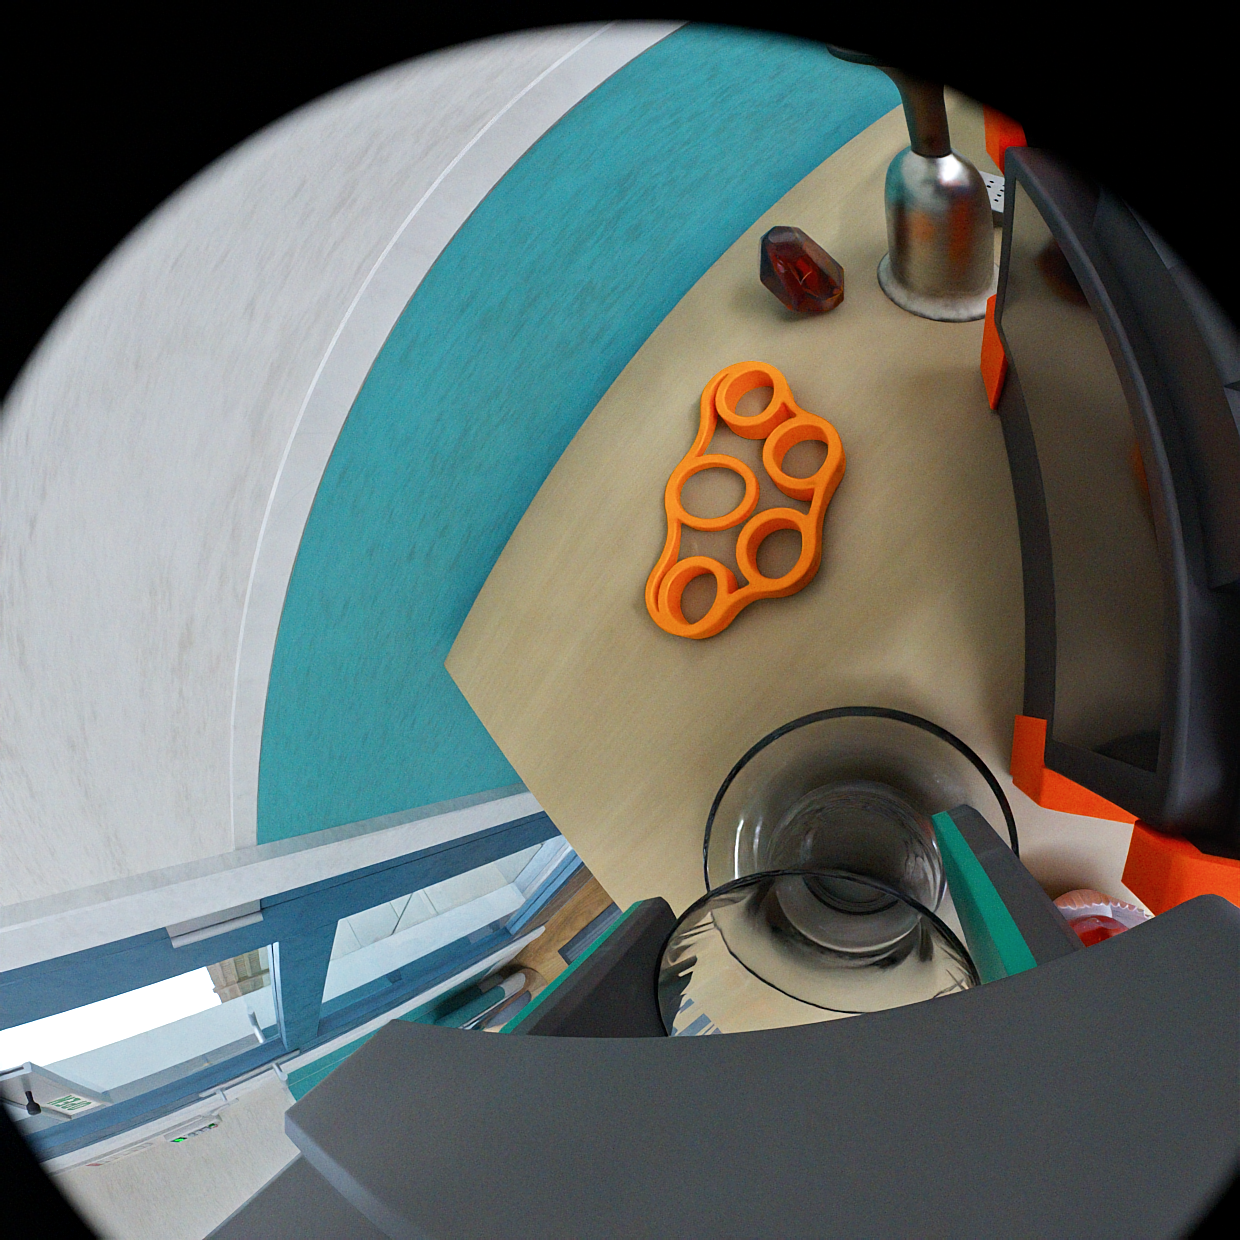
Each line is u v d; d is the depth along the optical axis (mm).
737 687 164
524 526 208
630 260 127
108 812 135
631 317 155
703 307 142
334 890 379
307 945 416
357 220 61
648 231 116
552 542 200
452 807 407
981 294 81
